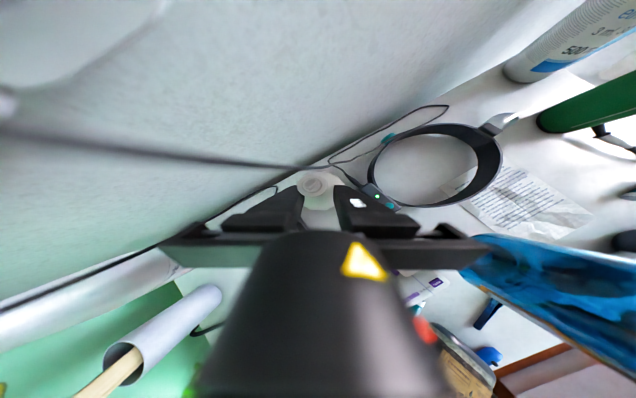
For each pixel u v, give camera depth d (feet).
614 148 0.625
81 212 0.419
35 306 0.262
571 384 2.279
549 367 2.590
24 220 0.354
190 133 0.351
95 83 0.205
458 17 0.419
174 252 0.194
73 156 0.277
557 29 0.549
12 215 0.328
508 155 0.677
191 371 0.935
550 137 0.663
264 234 0.211
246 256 0.197
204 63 0.242
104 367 0.468
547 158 0.654
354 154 0.778
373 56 0.402
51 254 0.543
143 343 0.472
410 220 0.212
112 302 0.344
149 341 0.482
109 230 0.581
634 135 0.622
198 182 0.568
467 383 0.464
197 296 0.690
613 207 0.599
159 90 0.247
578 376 2.312
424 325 0.634
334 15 0.268
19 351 0.659
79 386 0.682
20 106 0.193
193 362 0.971
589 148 0.637
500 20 0.532
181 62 0.228
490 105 0.717
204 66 0.246
